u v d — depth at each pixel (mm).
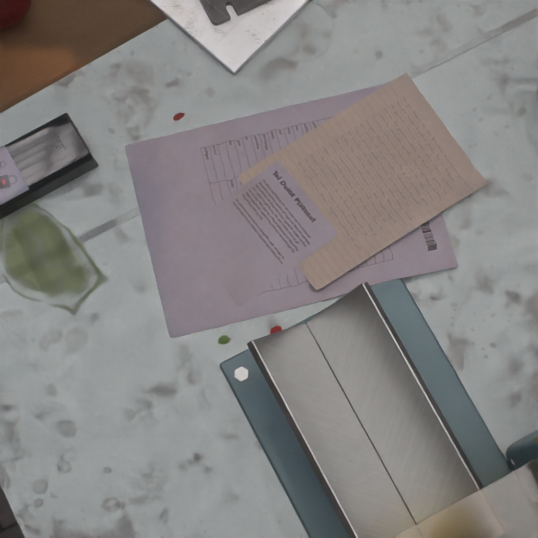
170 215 1100
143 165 1114
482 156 1114
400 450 977
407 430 969
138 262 1092
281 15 1143
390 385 973
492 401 1056
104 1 1158
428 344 1058
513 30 1146
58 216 1103
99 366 1068
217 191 1106
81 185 1111
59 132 1092
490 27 1147
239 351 1070
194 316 1077
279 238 1094
